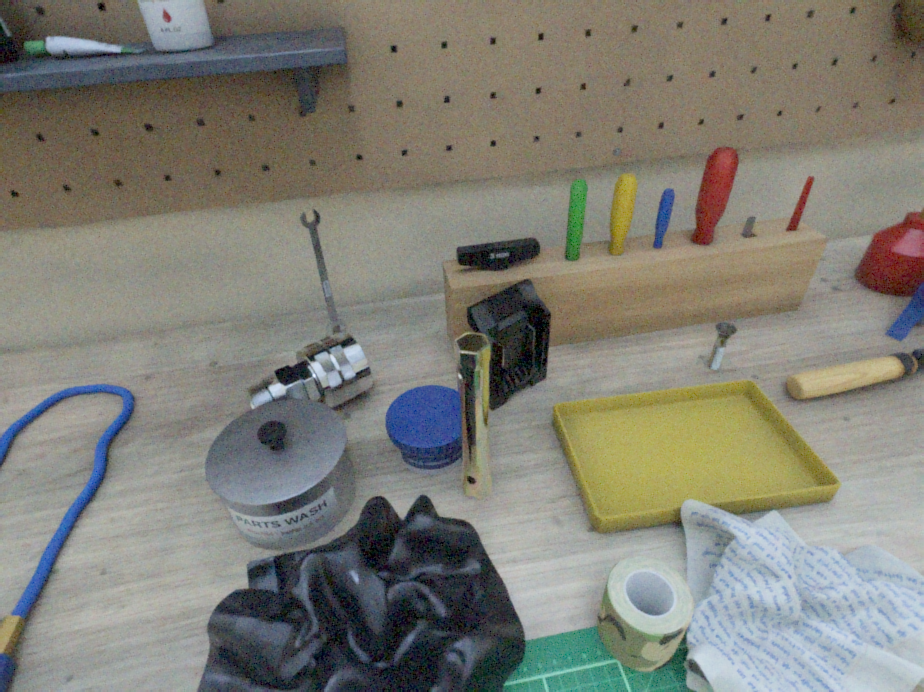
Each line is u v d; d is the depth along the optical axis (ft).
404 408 1.561
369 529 1.220
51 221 1.867
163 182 1.853
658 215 1.837
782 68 1.992
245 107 1.757
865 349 1.891
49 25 1.541
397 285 2.349
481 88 1.849
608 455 1.557
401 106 1.848
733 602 1.110
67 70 1.273
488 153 1.991
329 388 1.654
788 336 1.970
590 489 1.465
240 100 1.742
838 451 1.538
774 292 2.019
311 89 1.476
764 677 1.000
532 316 1.700
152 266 2.102
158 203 1.893
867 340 1.930
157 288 2.162
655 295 1.925
